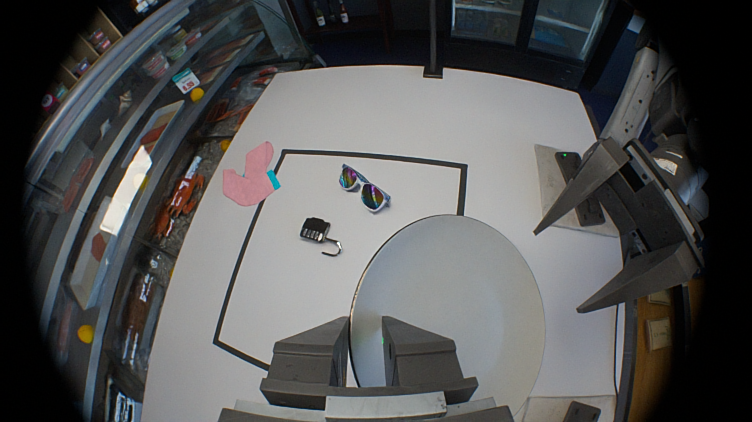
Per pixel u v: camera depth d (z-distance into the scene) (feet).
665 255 0.333
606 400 0.843
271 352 1.406
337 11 6.916
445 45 5.451
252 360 1.397
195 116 2.743
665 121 0.425
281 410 0.224
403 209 1.650
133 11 2.077
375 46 7.439
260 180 1.957
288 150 2.065
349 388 0.241
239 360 1.408
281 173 1.972
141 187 2.243
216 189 2.065
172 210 2.944
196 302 1.638
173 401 1.314
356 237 1.629
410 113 1.998
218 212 1.946
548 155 1.576
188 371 1.411
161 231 2.916
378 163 1.835
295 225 1.747
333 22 6.686
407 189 1.705
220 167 2.178
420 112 1.986
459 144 1.787
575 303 1.178
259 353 1.413
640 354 2.269
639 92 0.751
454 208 1.589
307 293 1.532
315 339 0.334
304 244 1.674
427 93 2.076
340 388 0.241
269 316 1.508
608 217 1.291
